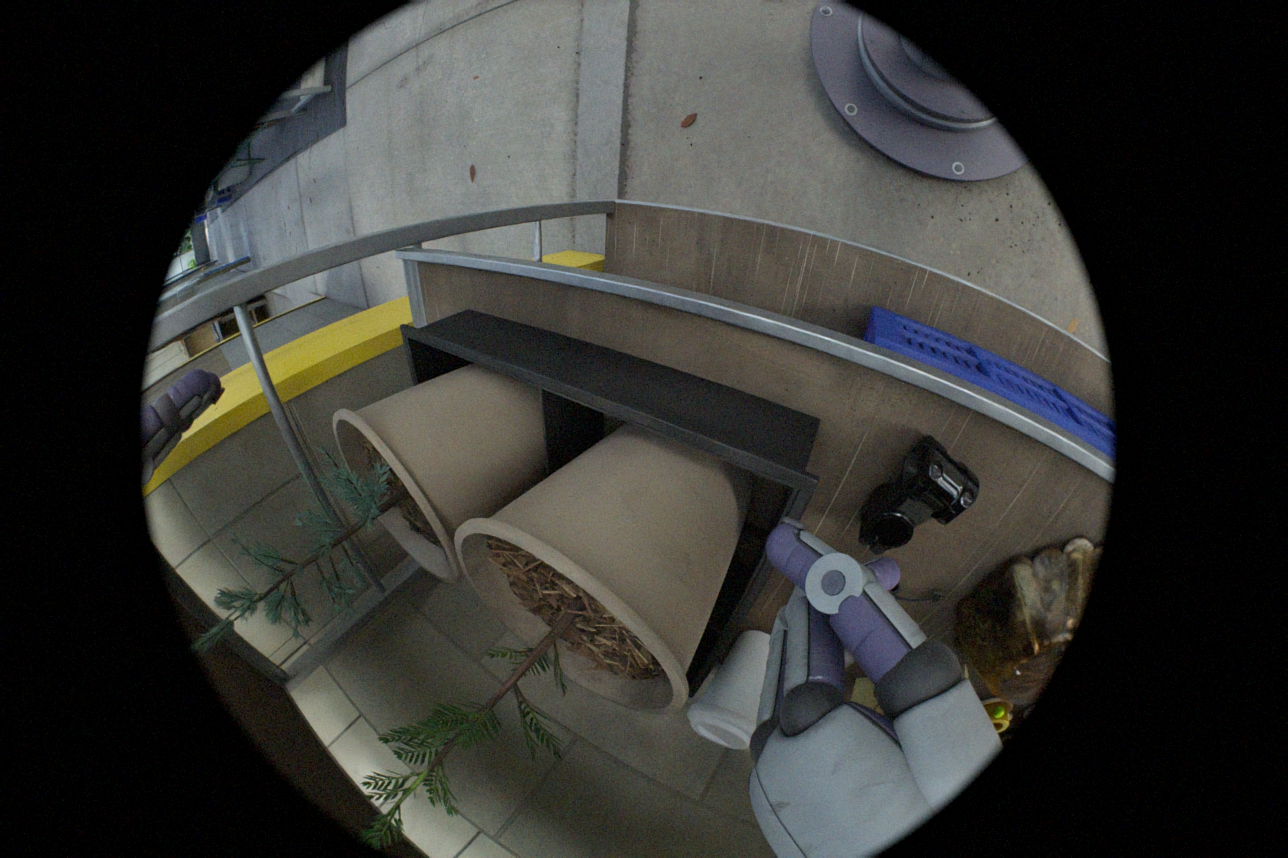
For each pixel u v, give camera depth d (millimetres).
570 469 268
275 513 477
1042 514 204
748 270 720
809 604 118
